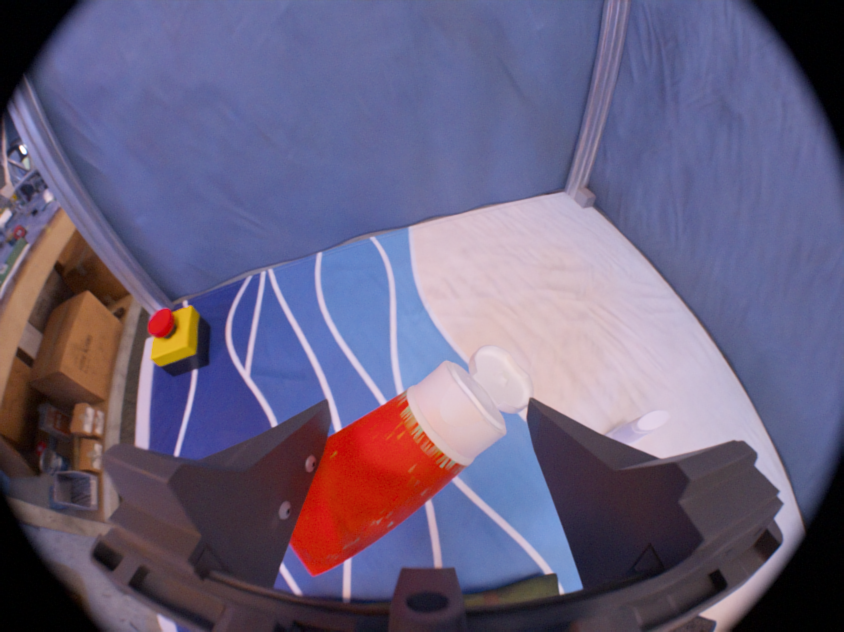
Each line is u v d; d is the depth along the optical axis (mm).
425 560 228
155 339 324
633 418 292
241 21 198
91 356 809
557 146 472
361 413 322
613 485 60
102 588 483
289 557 227
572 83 377
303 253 464
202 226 366
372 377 347
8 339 375
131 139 232
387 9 241
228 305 421
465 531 243
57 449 666
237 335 388
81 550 559
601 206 516
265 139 313
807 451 158
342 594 206
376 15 245
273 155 332
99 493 607
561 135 455
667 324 362
